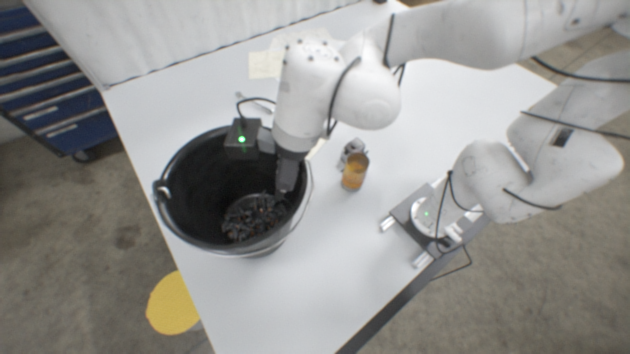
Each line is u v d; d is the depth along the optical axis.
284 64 0.278
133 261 1.413
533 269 1.447
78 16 0.857
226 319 0.607
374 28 0.330
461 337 1.256
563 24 0.235
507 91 1.104
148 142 0.896
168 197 0.492
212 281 0.652
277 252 0.697
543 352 1.231
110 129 1.641
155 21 1.002
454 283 1.394
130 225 1.527
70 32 0.876
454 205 0.579
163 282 1.125
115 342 1.208
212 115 0.977
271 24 1.301
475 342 1.246
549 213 1.645
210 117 0.971
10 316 1.255
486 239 1.537
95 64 0.981
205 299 0.629
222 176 0.677
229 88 1.067
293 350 0.577
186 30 1.085
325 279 0.662
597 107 0.345
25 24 1.109
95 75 1.003
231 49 1.224
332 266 0.680
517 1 0.234
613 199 1.715
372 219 0.758
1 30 1.080
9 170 1.716
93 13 0.877
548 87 1.127
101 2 0.863
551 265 1.462
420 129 0.966
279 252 0.697
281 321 0.607
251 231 0.698
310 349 0.579
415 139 0.937
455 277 1.411
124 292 1.327
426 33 0.317
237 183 0.729
